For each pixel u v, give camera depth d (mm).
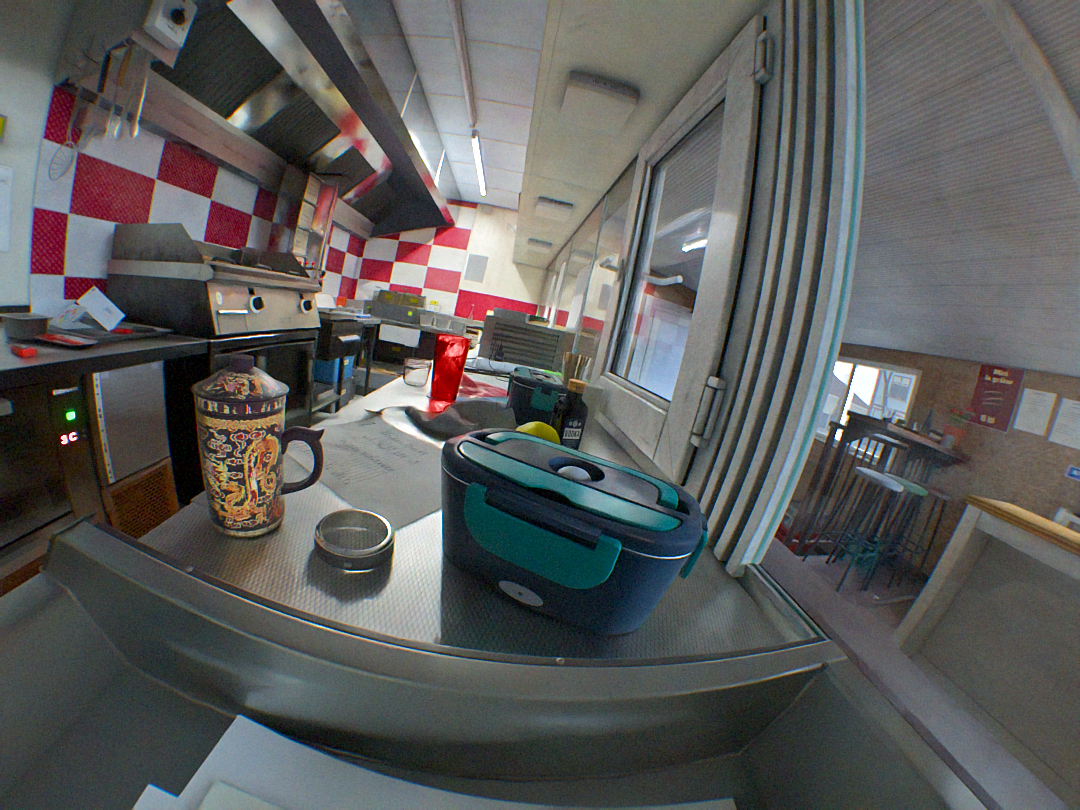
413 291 3754
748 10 329
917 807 55
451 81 1397
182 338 838
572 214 1818
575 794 136
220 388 208
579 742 133
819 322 276
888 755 79
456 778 137
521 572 256
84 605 104
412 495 393
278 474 261
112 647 111
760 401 360
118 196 802
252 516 239
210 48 721
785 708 146
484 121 1807
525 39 1030
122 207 841
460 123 1860
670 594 304
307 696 117
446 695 116
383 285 3711
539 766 140
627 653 226
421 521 350
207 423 204
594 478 307
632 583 220
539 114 883
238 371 224
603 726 130
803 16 232
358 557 245
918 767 66
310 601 206
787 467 307
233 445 215
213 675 115
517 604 264
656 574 217
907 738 81
